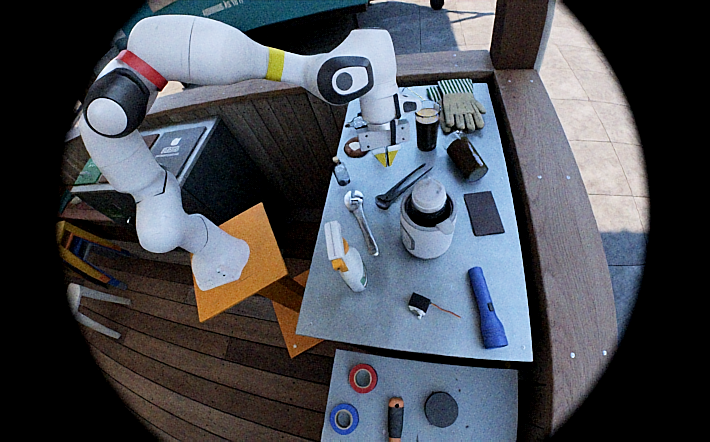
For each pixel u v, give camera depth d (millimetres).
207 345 1605
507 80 833
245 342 1568
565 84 2114
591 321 442
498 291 535
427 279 582
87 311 1962
